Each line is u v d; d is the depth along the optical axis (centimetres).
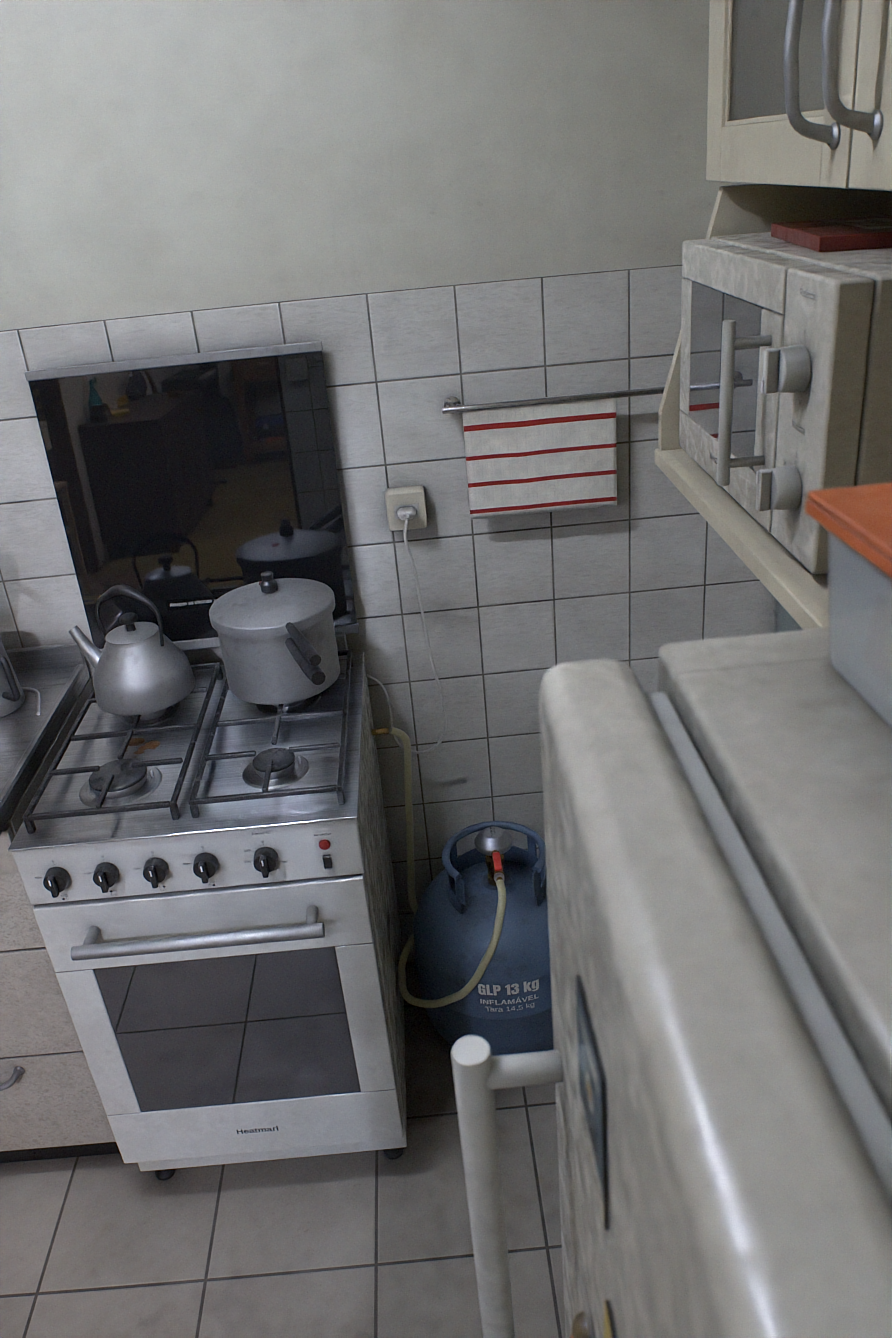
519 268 168.8
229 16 150.0
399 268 167.9
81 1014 161.7
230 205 162.1
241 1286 170.3
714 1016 28.3
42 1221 184.1
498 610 197.5
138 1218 183.4
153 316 169.3
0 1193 190.1
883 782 37.3
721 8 103.0
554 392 178.7
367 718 189.0
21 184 158.9
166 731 168.9
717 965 30.1
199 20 150.0
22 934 163.6
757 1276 21.8
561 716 44.7
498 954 189.6
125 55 151.5
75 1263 176.2
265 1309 166.4
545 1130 193.5
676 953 30.7
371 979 161.2
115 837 146.9
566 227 166.2
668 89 157.5
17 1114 182.9
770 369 81.7
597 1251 46.1
